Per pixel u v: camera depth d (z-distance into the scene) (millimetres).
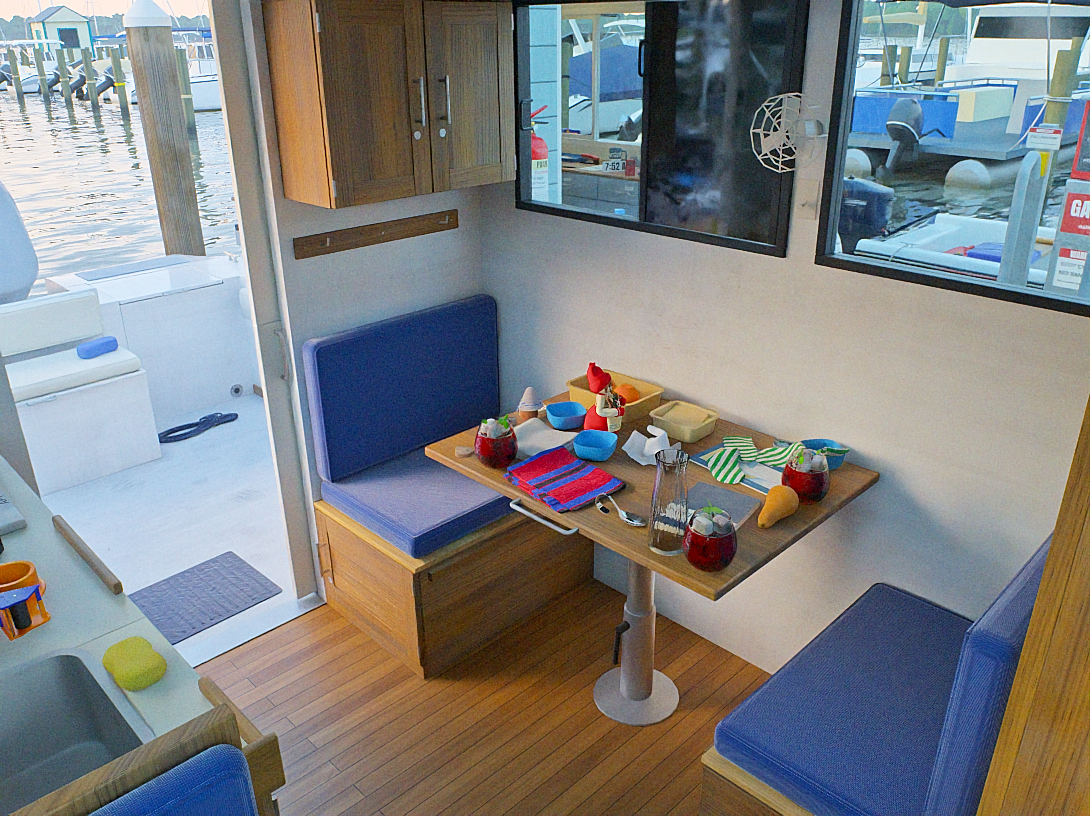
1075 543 1067
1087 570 1066
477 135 2413
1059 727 1149
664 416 2249
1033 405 1763
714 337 2296
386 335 2586
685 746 2245
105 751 1265
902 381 1954
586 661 2556
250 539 3190
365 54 2102
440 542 2396
